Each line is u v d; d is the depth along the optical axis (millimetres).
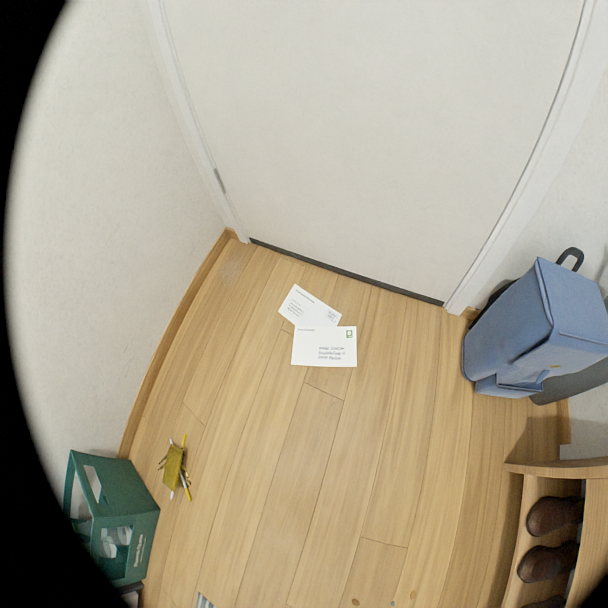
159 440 366
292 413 484
